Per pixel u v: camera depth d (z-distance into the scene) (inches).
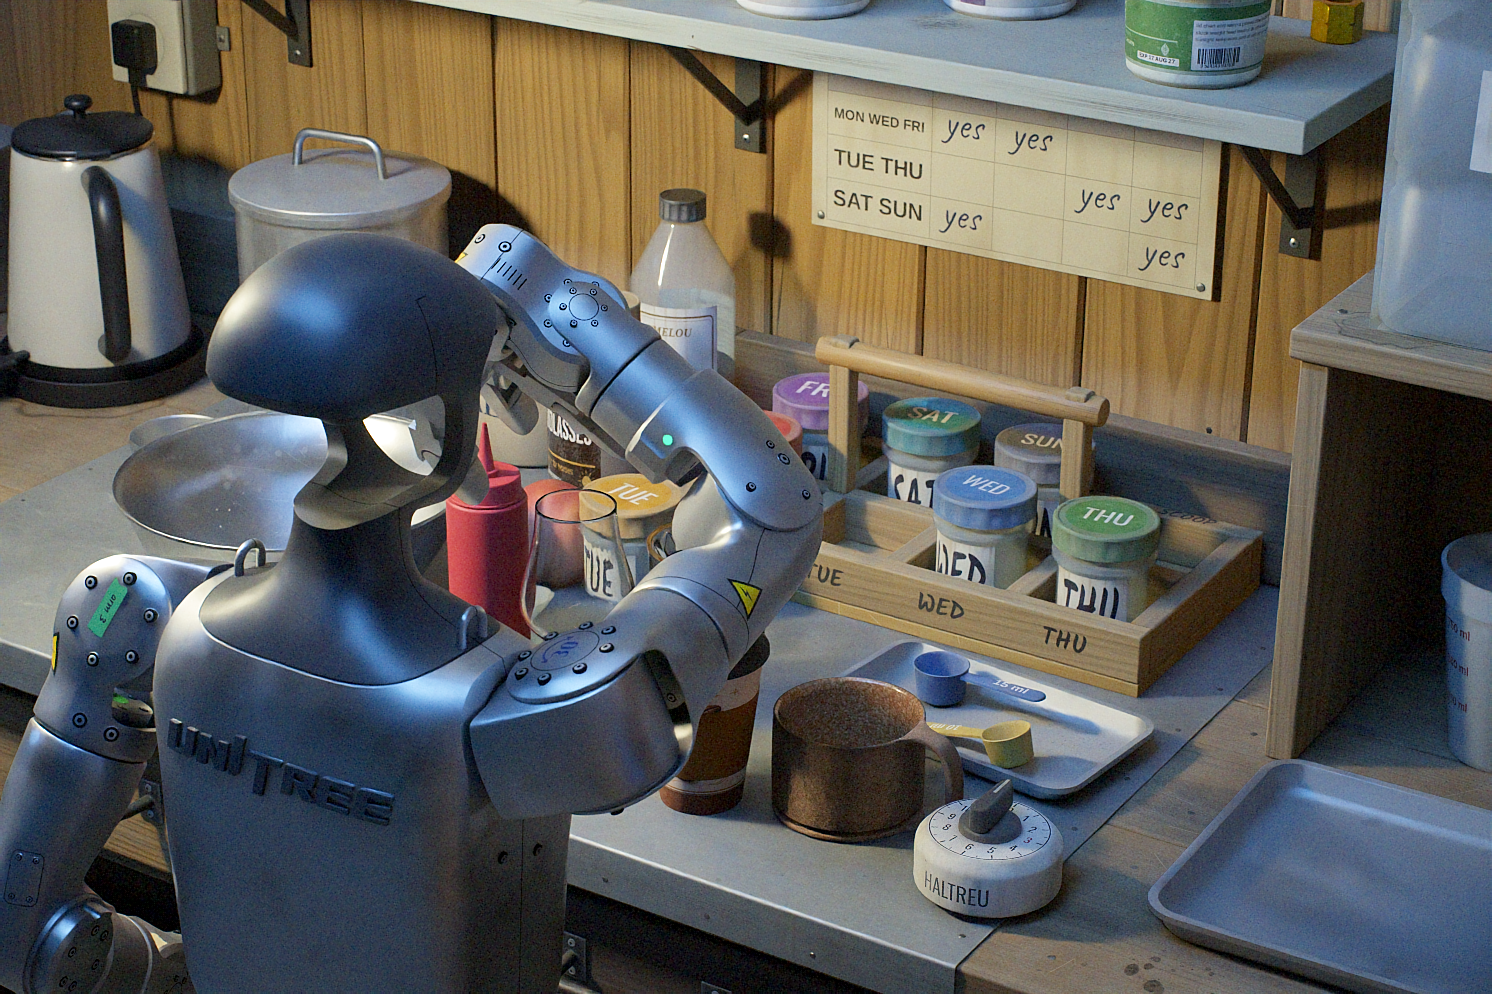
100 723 59.67
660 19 77.88
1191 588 79.06
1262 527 82.94
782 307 90.74
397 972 56.77
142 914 114.70
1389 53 74.65
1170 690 77.34
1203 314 82.74
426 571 83.85
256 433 84.02
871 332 89.22
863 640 79.96
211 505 83.19
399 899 55.94
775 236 89.96
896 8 78.52
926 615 79.75
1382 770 73.49
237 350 53.44
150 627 58.97
